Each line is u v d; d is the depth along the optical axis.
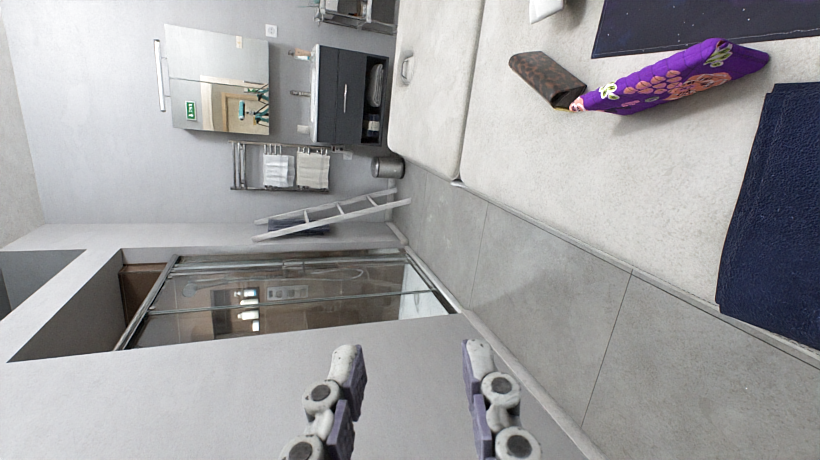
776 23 0.374
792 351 0.823
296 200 3.247
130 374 1.407
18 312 1.684
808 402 0.799
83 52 2.435
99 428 1.179
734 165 0.409
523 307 1.715
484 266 2.033
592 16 0.592
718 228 0.425
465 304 2.237
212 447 1.160
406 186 3.236
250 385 1.421
